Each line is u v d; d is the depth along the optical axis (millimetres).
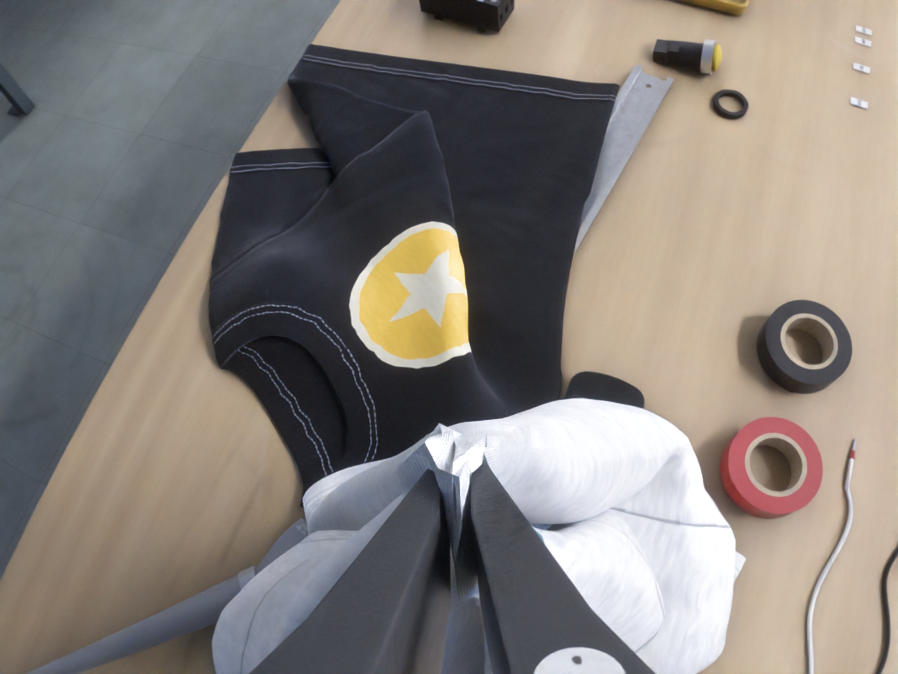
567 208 494
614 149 526
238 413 468
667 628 359
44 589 428
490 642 85
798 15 576
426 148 514
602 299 477
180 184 1656
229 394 475
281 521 435
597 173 518
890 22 566
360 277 479
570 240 484
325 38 610
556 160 517
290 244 501
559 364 448
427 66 576
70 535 443
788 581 389
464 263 492
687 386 446
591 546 196
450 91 562
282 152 552
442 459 96
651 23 583
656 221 499
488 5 562
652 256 487
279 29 1853
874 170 501
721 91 538
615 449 233
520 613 68
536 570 75
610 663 60
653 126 535
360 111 547
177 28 1909
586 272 487
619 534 272
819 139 517
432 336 434
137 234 1607
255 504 441
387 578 76
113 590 425
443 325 433
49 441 1408
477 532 83
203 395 476
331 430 452
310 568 174
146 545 436
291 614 149
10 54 1971
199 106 1761
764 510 390
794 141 518
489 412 420
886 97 530
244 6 1915
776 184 503
